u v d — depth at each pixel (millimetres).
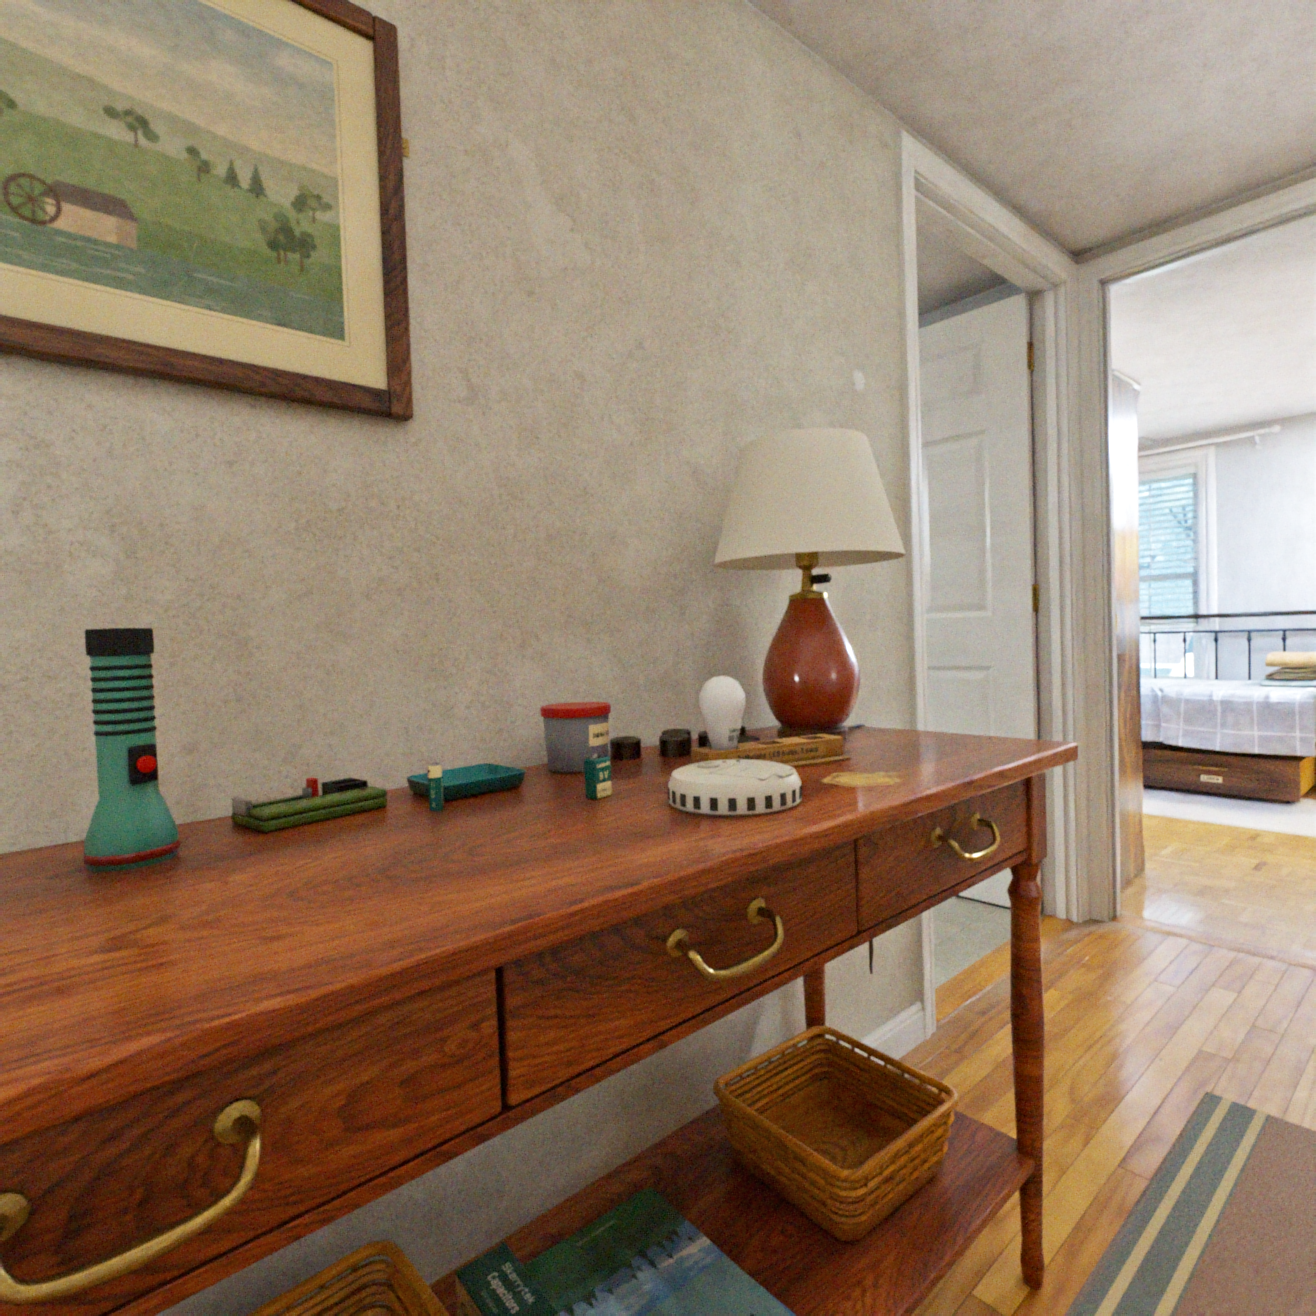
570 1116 1108
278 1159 411
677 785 744
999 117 1700
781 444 1094
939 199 1844
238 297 806
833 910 745
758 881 671
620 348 1168
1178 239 2152
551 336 1085
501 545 1032
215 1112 391
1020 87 1607
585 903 500
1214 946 2183
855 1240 937
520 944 466
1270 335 3103
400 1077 456
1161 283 2580
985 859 959
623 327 1172
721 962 640
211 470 802
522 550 1053
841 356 1552
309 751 867
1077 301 2346
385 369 911
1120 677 2675
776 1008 1417
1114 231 2221
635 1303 851
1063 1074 1596
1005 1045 1713
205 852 653
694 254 1274
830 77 1526
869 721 1620
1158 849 3108
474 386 1005
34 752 706
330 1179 429
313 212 856
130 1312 368
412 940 442
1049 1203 1244
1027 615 2418
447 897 515
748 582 1364
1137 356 3294
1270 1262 1112
